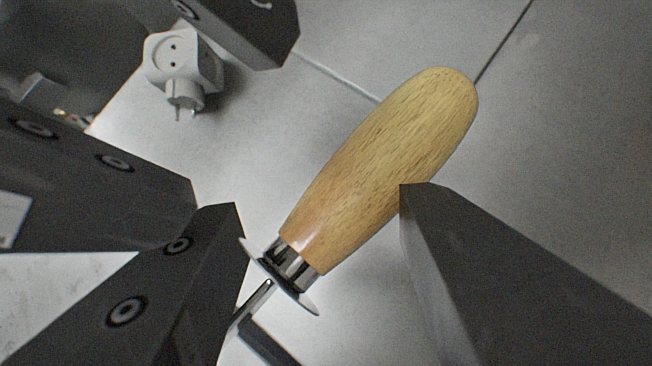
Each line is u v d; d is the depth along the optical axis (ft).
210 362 0.241
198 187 1.007
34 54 2.447
